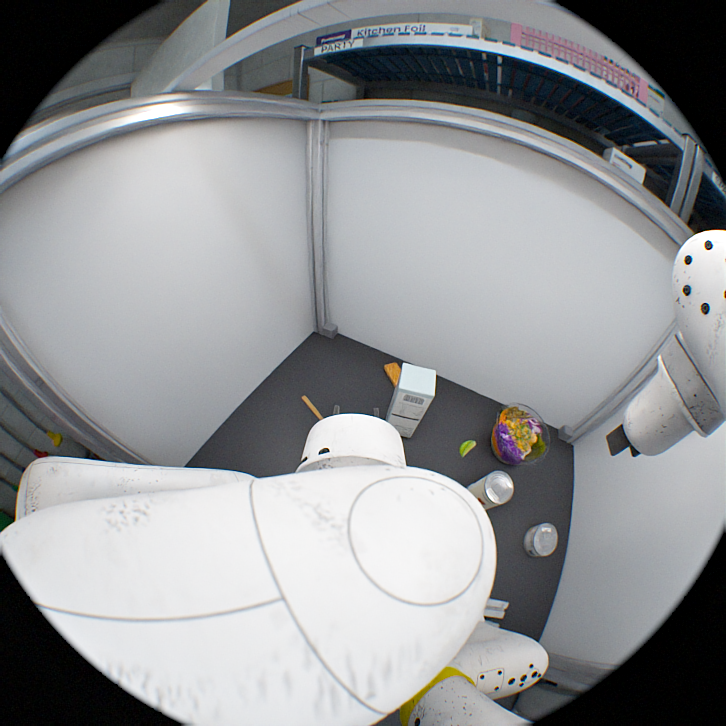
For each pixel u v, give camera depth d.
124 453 0.263
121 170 0.141
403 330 0.686
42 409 0.115
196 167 0.241
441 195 0.399
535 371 0.531
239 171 0.314
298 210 0.505
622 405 0.370
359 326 0.765
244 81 0.659
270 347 0.647
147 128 0.133
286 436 0.559
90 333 0.198
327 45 0.266
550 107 0.316
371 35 0.219
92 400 0.219
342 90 0.629
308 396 0.647
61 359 0.157
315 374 0.702
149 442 0.350
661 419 0.063
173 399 0.392
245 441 0.536
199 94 0.139
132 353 0.280
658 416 0.066
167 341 0.343
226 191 0.317
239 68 0.583
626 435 0.093
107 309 0.216
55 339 0.143
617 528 0.211
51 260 0.107
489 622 0.226
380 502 0.050
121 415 0.279
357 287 0.668
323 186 0.487
